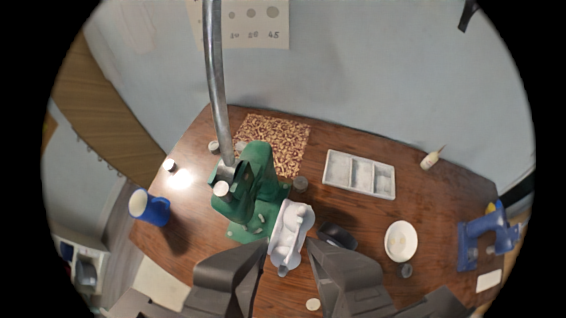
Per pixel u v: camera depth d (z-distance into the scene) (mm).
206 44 87
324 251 88
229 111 545
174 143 1068
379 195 369
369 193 374
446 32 165
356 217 355
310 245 114
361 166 425
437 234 309
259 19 292
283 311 246
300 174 416
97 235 884
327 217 358
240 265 66
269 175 276
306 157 443
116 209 1151
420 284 246
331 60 350
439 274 248
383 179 403
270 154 252
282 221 127
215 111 126
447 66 226
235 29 322
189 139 480
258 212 343
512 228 108
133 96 682
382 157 444
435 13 147
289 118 521
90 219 825
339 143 469
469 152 372
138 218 250
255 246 99
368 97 403
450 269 246
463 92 247
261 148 254
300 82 434
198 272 55
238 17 291
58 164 441
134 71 501
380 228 337
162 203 329
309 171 420
